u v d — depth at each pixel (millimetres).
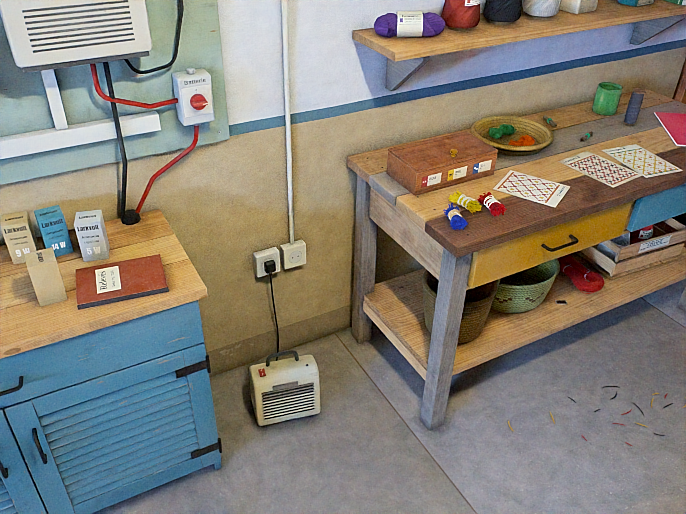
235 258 2086
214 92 1731
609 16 2023
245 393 2243
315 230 2190
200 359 1672
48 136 1552
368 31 1842
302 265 2246
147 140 1710
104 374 1555
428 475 1972
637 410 2203
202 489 1921
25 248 1600
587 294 2351
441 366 1944
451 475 1974
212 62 1684
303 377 2052
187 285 1550
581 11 2042
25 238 1585
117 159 1697
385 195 1897
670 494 1929
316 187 2095
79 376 1513
